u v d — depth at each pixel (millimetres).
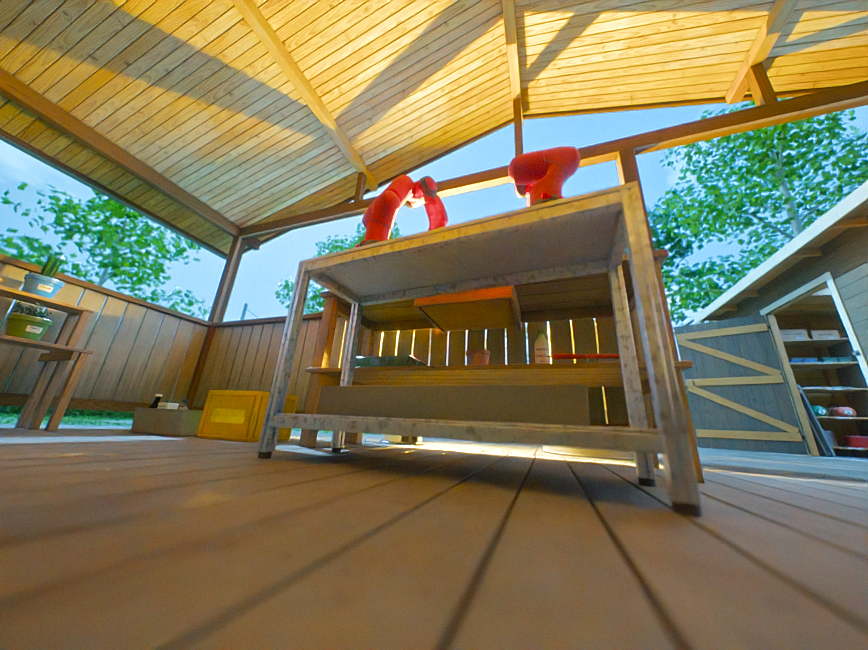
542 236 975
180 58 1919
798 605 256
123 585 235
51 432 1546
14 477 564
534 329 1821
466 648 186
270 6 1796
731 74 2001
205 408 1730
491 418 797
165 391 2472
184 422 1747
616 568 309
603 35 2014
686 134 1859
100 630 186
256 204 2984
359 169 2780
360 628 200
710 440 4493
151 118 2172
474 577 282
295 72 2040
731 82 2040
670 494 573
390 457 1217
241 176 2697
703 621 227
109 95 2010
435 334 2037
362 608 222
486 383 1665
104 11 1683
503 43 2204
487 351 1464
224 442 1496
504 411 790
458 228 951
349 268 1243
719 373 4624
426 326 2000
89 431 1743
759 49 1784
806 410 4090
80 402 2011
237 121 2302
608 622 220
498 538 415
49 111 1955
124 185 2557
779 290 4199
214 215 2923
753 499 730
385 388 961
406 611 221
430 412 873
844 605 261
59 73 1867
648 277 683
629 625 217
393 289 1416
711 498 712
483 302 1443
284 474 729
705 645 200
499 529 427
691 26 1846
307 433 1499
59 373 1772
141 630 188
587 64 2195
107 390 2145
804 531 481
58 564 261
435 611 223
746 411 4313
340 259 1136
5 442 1054
